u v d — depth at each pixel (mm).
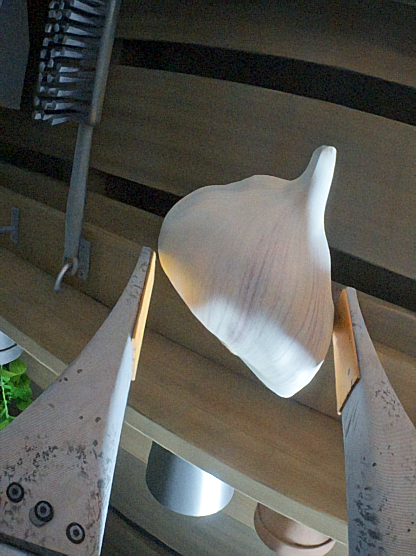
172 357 457
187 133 524
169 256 153
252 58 588
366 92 523
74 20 420
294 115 459
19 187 693
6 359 558
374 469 116
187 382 423
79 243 504
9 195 592
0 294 495
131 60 600
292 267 139
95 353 126
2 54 529
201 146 518
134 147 565
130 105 558
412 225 418
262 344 143
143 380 412
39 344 427
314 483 328
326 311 152
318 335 147
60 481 98
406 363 367
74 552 89
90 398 116
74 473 101
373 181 430
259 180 159
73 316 489
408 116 503
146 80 541
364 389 134
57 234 550
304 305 140
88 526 95
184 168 533
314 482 329
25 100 659
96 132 592
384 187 426
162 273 477
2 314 458
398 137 411
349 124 433
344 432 142
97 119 466
